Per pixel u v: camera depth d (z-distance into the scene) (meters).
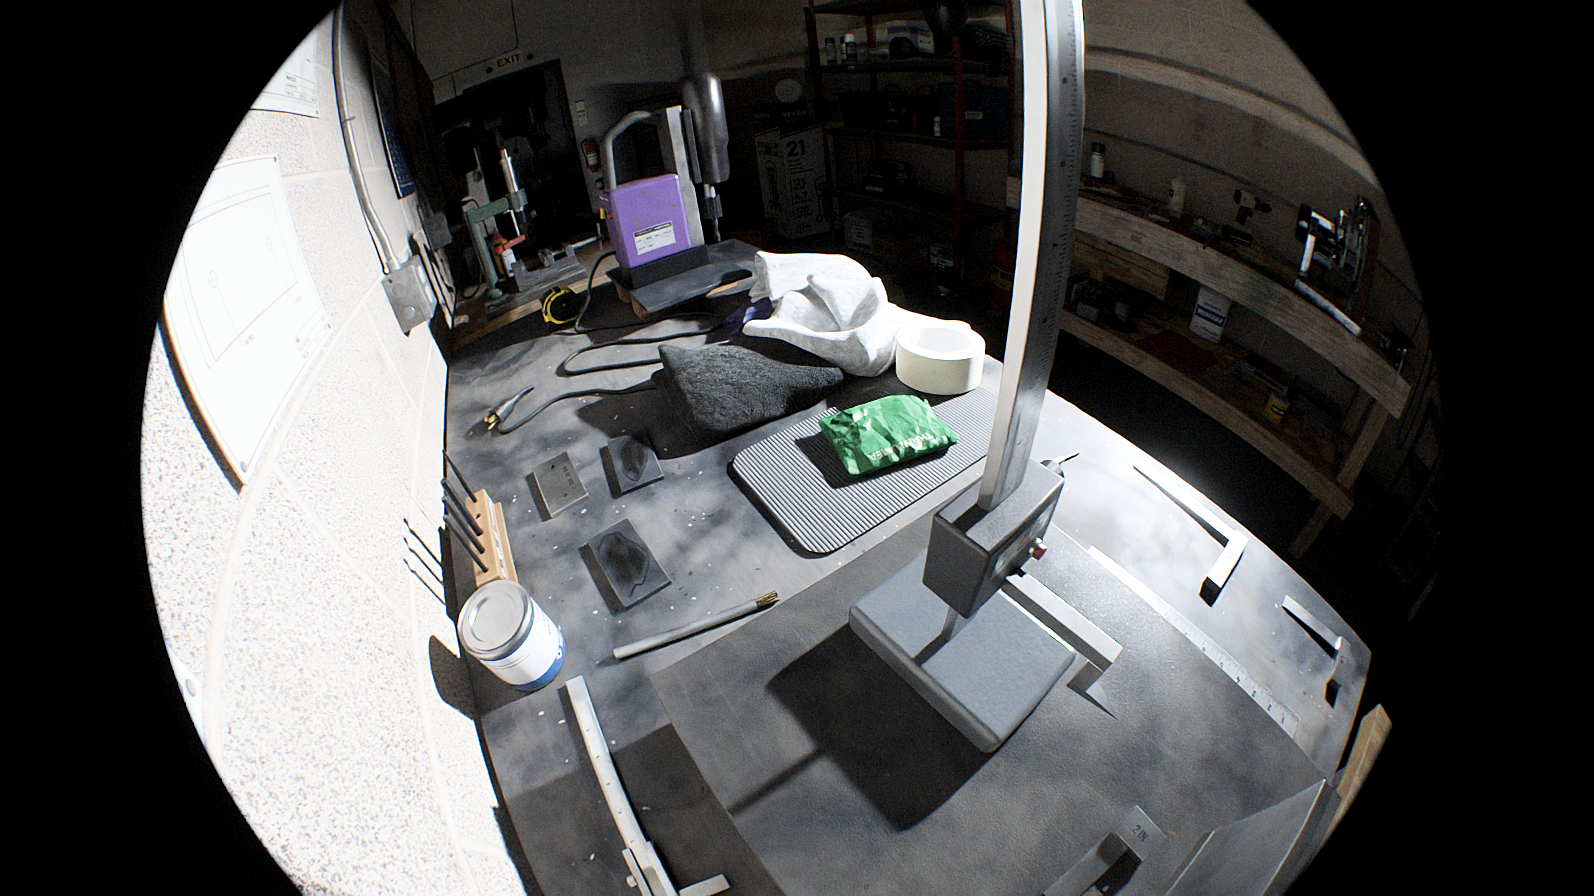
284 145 0.213
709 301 0.900
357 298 0.444
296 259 0.257
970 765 0.235
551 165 4.146
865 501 0.497
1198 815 0.170
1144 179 1.752
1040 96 0.089
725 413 0.577
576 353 0.806
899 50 2.012
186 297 0.091
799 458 0.552
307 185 0.292
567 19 3.067
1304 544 1.155
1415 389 0.726
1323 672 0.251
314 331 0.289
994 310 2.601
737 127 4.586
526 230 1.535
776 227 3.816
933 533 0.200
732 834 0.282
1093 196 1.509
